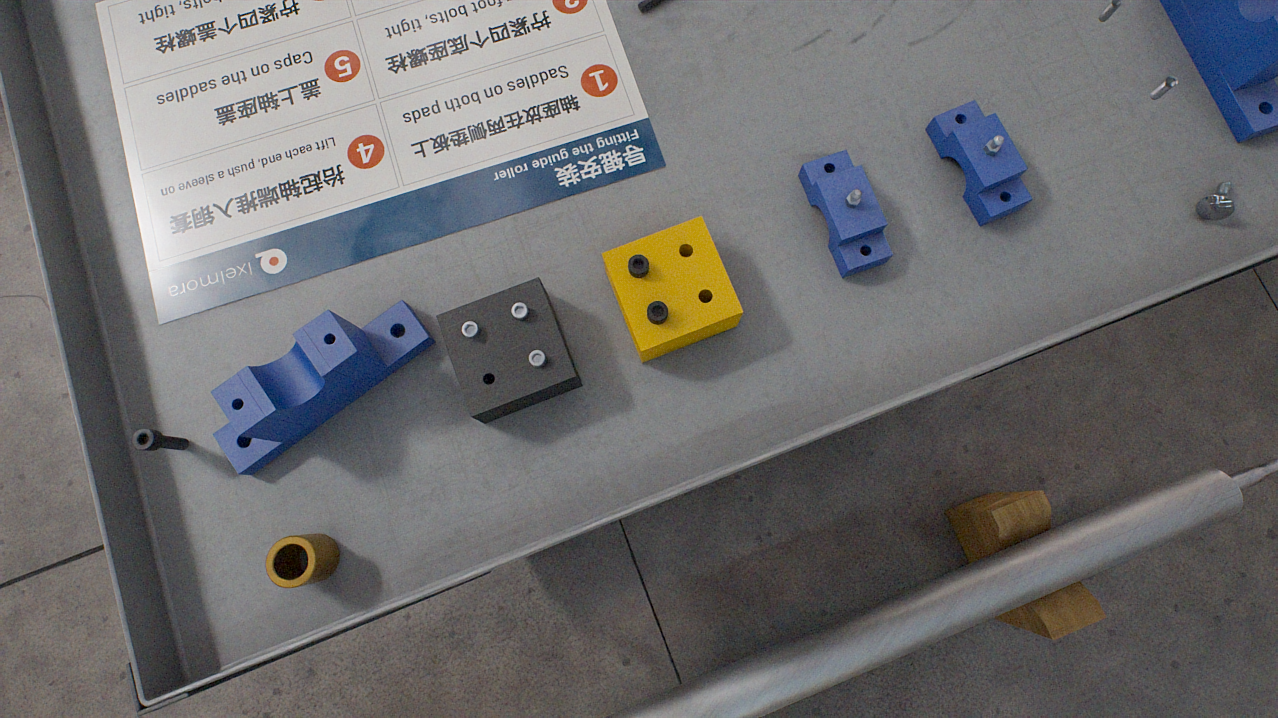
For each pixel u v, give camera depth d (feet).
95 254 1.503
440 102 1.563
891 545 3.861
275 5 1.616
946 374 1.433
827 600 3.807
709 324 1.343
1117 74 1.562
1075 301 1.460
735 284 1.475
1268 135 1.530
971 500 3.874
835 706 3.702
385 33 1.599
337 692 3.740
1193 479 3.325
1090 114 1.544
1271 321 4.088
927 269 1.477
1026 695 3.703
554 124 1.550
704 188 1.518
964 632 3.768
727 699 3.102
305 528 1.385
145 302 1.480
